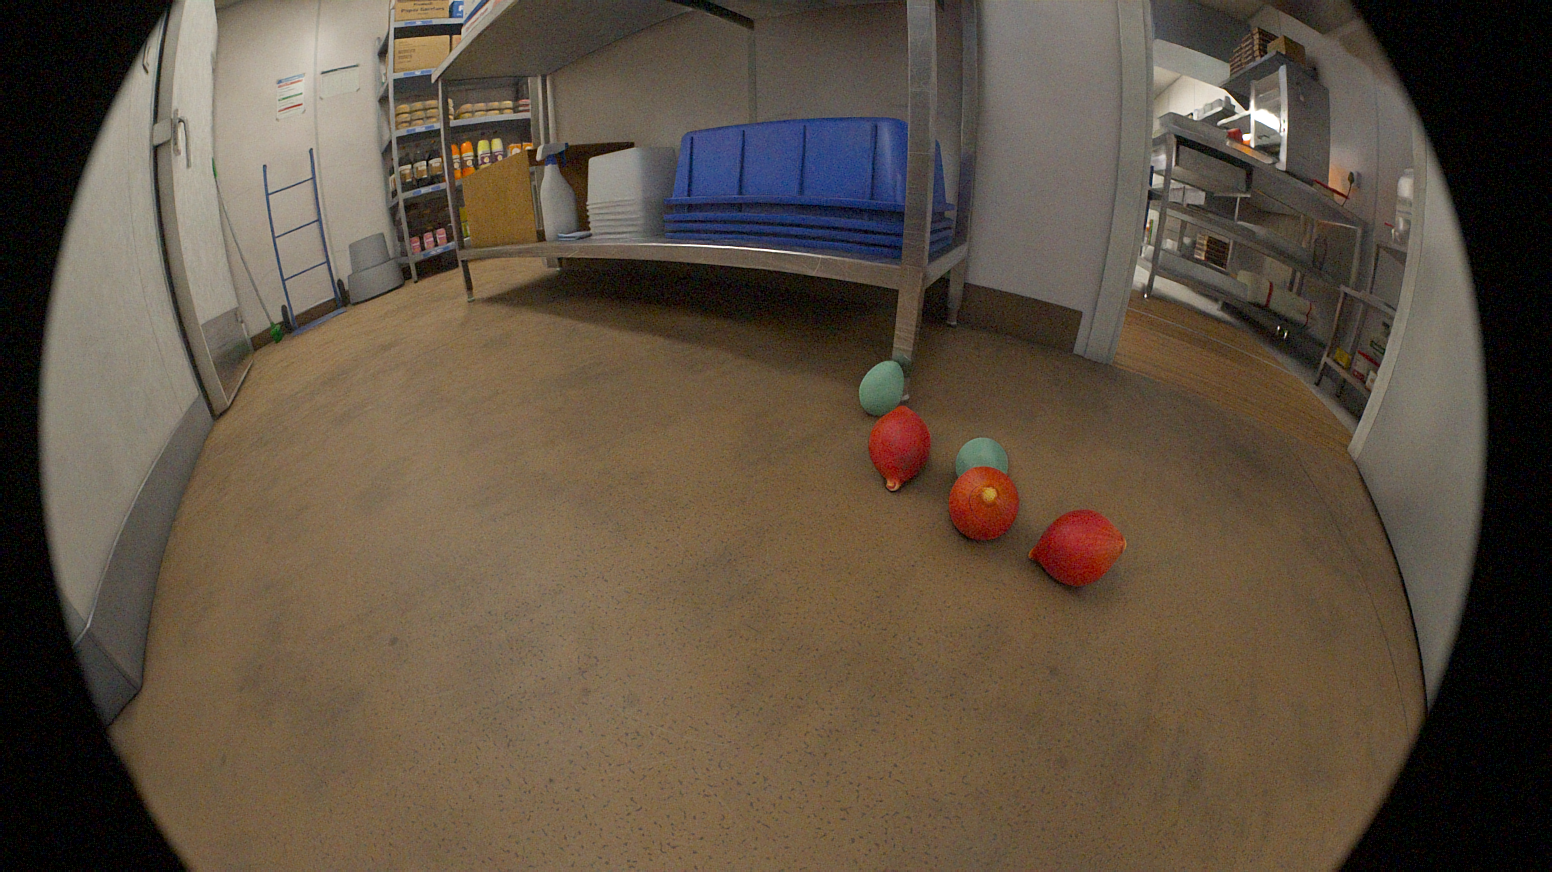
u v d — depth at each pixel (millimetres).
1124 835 130
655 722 251
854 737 241
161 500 259
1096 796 164
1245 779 110
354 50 1255
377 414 637
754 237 674
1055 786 181
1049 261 769
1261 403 634
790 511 438
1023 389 664
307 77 1071
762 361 757
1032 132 655
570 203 977
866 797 203
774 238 655
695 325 933
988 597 331
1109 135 560
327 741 168
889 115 805
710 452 528
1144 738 186
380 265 1908
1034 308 832
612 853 167
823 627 321
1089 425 563
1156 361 815
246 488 416
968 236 812
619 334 905
